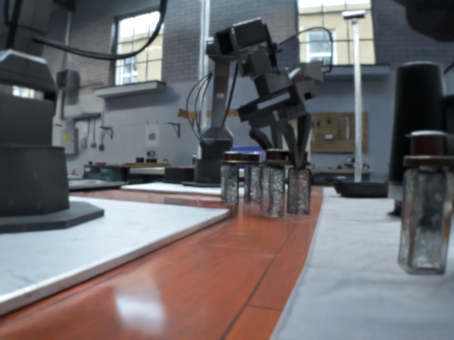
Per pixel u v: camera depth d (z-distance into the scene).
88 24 6.383
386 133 4.256
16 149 0.281
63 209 0.338
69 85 6.189
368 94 4.334
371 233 0.327
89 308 0.146
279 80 0.453
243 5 5.022
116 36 6.267
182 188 0.831
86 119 6.407
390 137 4.236
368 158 4.370
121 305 0.152
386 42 4.185
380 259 0.230
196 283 0.189
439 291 0.158
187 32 5.441
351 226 0.370
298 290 0.175
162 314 0.145
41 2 0.316
